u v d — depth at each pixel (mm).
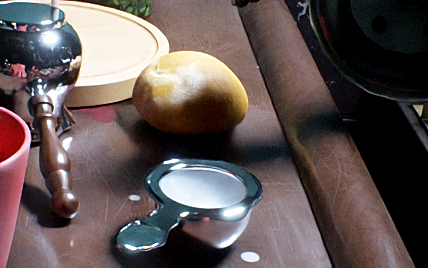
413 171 1399
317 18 473
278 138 929
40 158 788
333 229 776
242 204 729
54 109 872
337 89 1603
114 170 847
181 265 734
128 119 933
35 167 838
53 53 836
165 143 898
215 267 736
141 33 1058
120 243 664
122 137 900
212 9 1214
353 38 460
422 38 451
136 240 671
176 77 895
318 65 1583
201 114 888
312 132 899
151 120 895
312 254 764
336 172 833
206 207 765
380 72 459
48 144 792
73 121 900
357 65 463
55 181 772
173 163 773
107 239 754
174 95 886
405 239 1420
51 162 780
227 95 900
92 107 946
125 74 962
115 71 967
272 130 942
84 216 779
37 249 734
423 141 1362
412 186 1401
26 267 713
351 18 460
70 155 862
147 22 1087
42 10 869
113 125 919
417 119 1421
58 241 746
